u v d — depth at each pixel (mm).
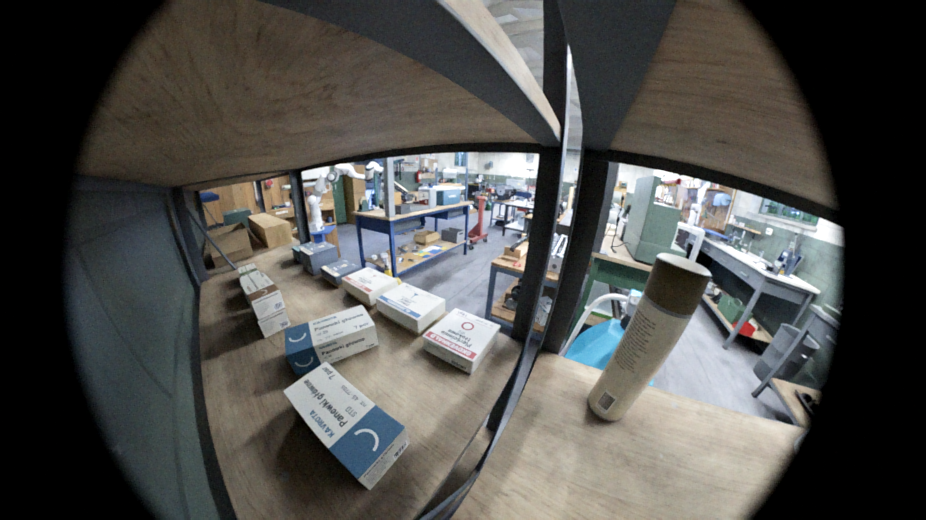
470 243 3652
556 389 295
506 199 5234
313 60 63
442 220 5867
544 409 265
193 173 268
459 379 321
